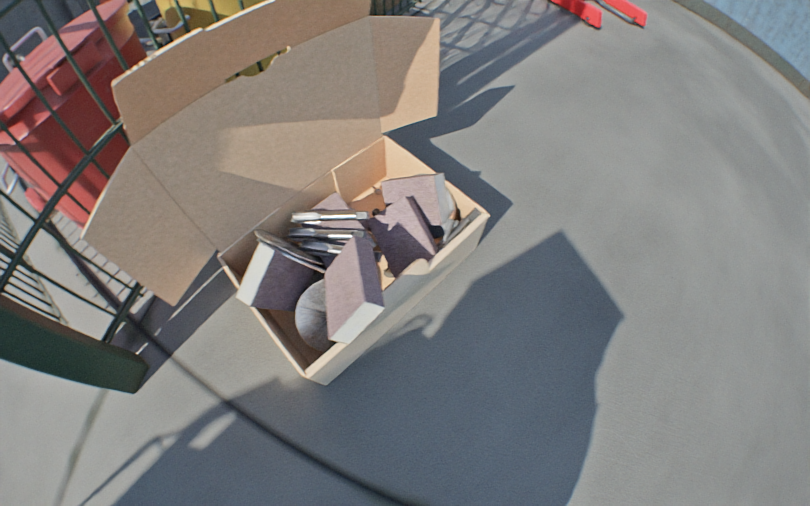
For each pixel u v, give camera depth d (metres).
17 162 0.243
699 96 0.801
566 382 0.413
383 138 0.496
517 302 0.471
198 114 0.268
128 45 0.304
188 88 0.234
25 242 0.214
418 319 0.462
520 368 0.426
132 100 0.190
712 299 0.458
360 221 0.472
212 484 0.346
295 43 0.290
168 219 0.307
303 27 0.272
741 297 0.455
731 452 0.321
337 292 0.357
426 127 0.645
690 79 0.857
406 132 0.638
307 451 0.377
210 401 0.402
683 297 0.463
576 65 0.799
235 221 0.392
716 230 0.531
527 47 0.832
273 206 0.426
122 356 0.362
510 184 0.575
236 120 0.305
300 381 0.421
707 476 0.311
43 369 0.231
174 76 0.207
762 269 0.482
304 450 0.378
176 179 0.293
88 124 0.287
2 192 0.174
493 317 0.462
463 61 0.774
